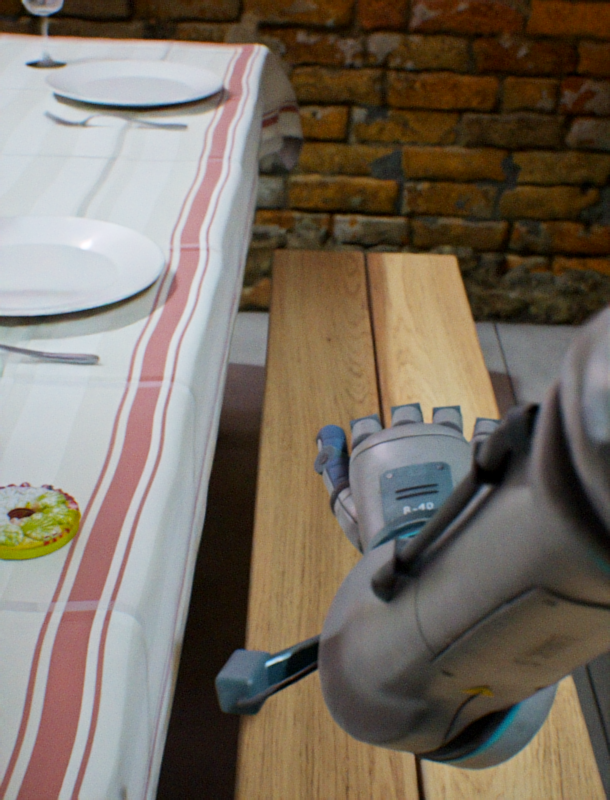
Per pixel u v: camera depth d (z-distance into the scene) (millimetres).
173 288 1314
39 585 856
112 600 838
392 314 2047
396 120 2972
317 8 2853
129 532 909
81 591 847
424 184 3039
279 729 1184
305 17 2864
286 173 3036
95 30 2889
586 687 1954
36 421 1057
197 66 2195
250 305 3154
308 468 1607
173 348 1182
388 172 3029
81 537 906
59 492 933
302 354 1902
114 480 974
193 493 1162
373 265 2234
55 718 735
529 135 2978
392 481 621
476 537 366
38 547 880
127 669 788
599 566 295
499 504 345
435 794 1119
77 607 831
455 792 1122
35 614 827
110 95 1970
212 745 1810
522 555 329
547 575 324
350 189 3043
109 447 1018
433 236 3094
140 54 2257
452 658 412
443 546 405
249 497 2400
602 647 372
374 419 705
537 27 2867
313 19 2865
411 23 2873
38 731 726
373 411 1750
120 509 935
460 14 2856
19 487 937
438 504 600
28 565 876
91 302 1227
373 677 474
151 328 1226
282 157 2499
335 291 2122
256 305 3150
